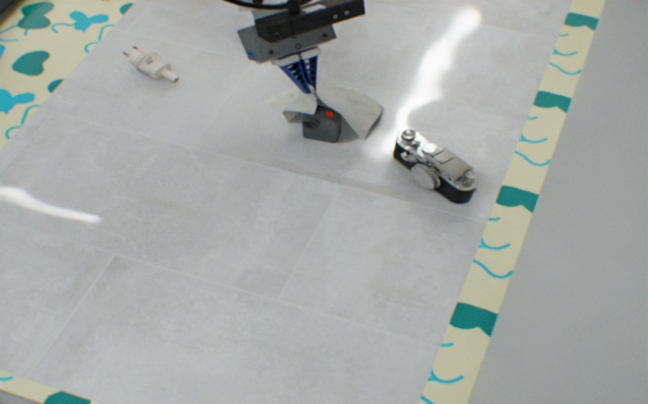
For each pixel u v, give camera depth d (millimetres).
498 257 899
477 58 1104
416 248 906
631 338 323
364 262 894
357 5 835
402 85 1071
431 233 919
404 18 1158
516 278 820
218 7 1176
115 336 838
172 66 1097
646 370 288
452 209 940
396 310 856
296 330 841
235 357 822
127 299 866
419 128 1022
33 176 975
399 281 878
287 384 803
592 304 420
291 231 921
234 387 801
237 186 964
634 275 359
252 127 1024
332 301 863
